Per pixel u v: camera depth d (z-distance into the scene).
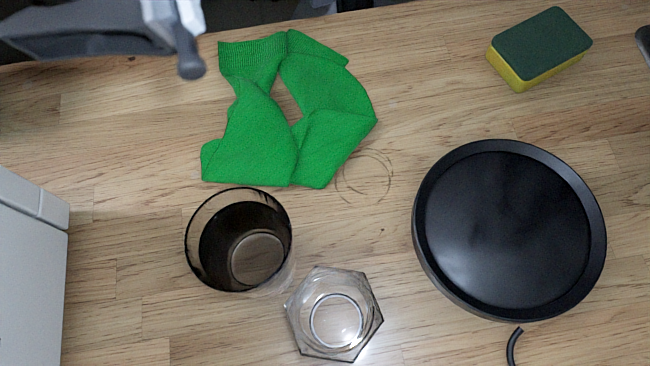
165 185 0.487
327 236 0.459
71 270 0.456
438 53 0.539
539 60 0.492
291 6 1.740
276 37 0.542
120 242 0.465
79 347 0.427
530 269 0.424
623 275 0.434
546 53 0.495
